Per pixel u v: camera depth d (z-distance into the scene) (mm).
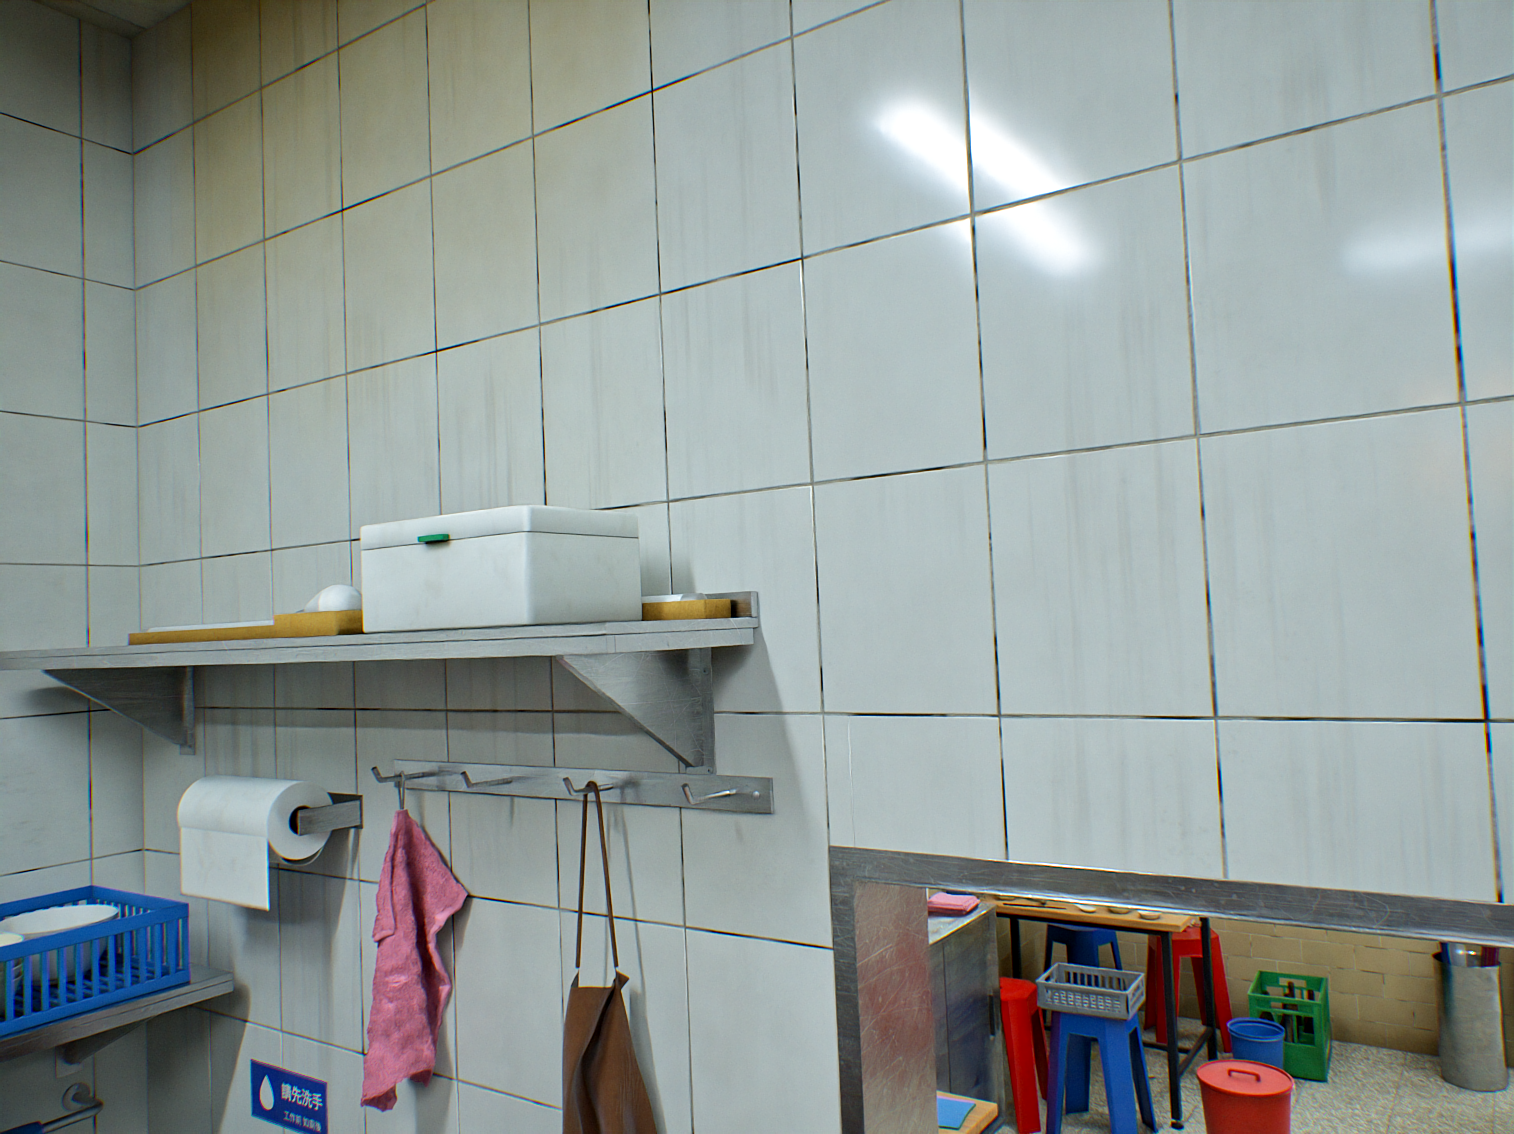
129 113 2087
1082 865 1077
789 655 1265
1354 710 950
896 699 1190
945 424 1164
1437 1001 4409
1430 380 923
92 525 1987
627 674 1224
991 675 1131
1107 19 1077
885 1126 1225
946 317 1166
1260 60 1000
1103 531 1071
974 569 1144
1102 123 1078
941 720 1161
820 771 1241
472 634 1178
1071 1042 4220
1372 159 950
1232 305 1010
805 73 1267
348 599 1393
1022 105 1124
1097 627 1073
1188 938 4825
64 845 1916
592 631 1085
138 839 2017
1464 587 908
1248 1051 4299
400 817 1564
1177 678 1031
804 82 1268
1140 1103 4130
